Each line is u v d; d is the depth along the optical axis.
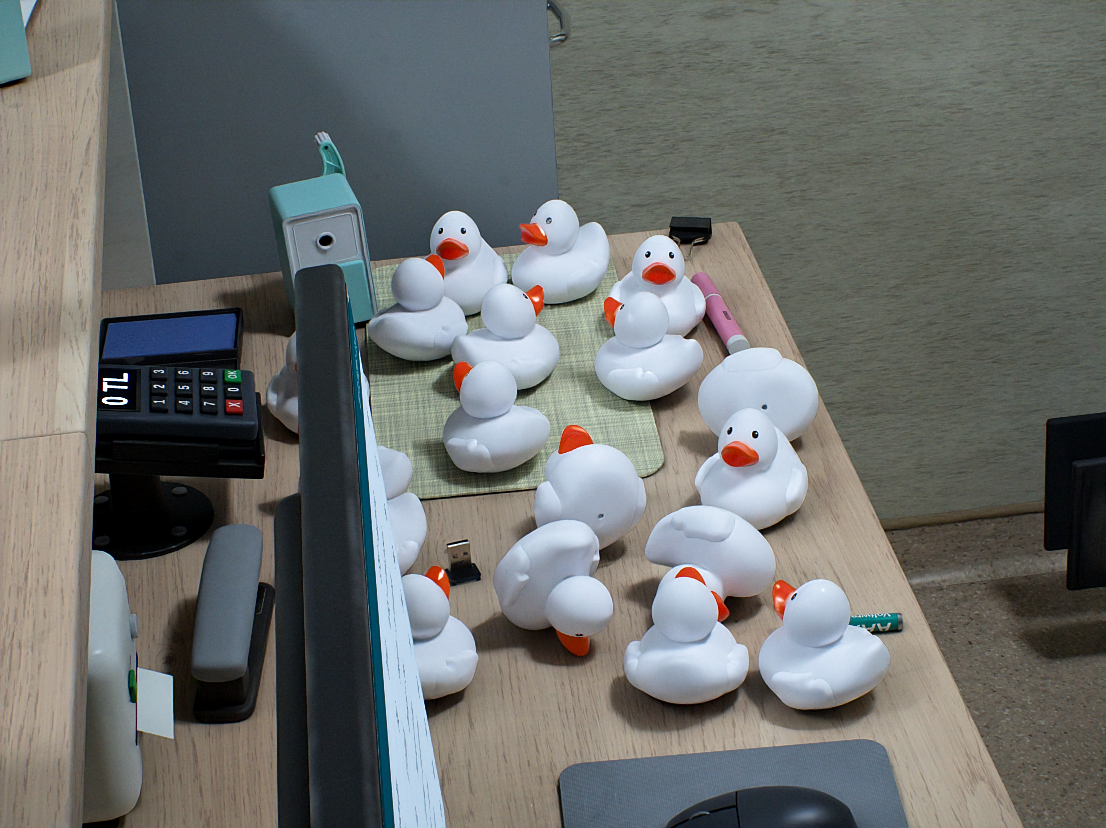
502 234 2.269
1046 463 2.860
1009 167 2.866
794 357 2.001
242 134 2.196
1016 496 3.062
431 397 1.972
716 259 2.158
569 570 1.660
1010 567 3.096
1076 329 2.970
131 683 1.508
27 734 1.032
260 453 1.782
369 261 2.062
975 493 3.053
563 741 1.589
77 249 1.424
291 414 1.919
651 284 2.011
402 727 1.046
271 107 2.189
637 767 1.556
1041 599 3.043
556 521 1.663
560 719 1.609
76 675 1.070
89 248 1.425
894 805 1.510
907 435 3.005
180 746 1.608
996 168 2.865
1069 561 2.816
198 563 1.792
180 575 1.780
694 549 1.679
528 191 2.254
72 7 1.763
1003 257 2.916
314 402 1.074
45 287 1.385
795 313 2.915
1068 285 2.943
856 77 2.794
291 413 1.919
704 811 1.466
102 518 1.841
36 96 1.625
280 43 2.164
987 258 2.914
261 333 2.089
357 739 0.867
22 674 1.068
